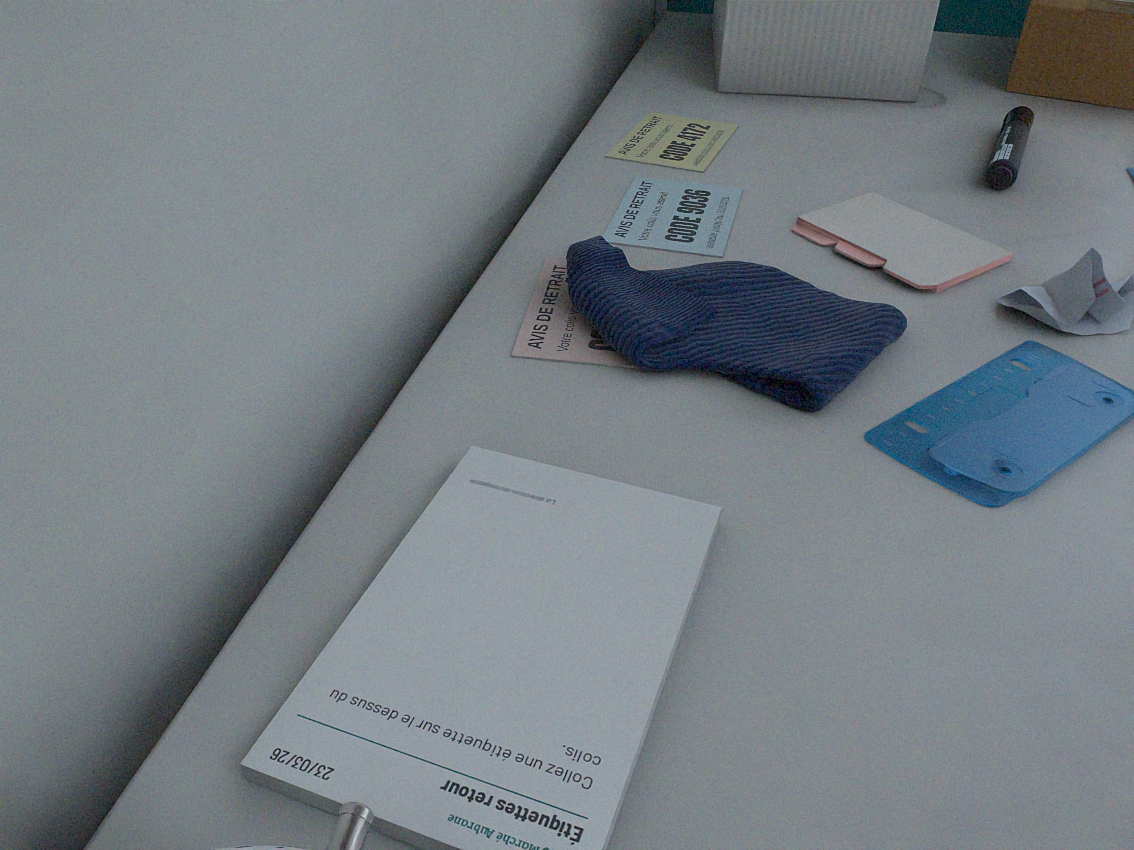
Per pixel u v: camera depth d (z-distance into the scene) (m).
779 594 0.309
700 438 0.378
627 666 0.275
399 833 0.237
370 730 0.257
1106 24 0.698
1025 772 0.256
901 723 0.269
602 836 0.233
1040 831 0.242
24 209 0.214
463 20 0.469
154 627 0.292
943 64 0.818
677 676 0.282
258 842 0.239
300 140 0.332
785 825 0.243
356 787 0.243
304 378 0.364
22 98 0.208
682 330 0.422
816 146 0.648
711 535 0.321
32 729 0.244
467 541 0.317
